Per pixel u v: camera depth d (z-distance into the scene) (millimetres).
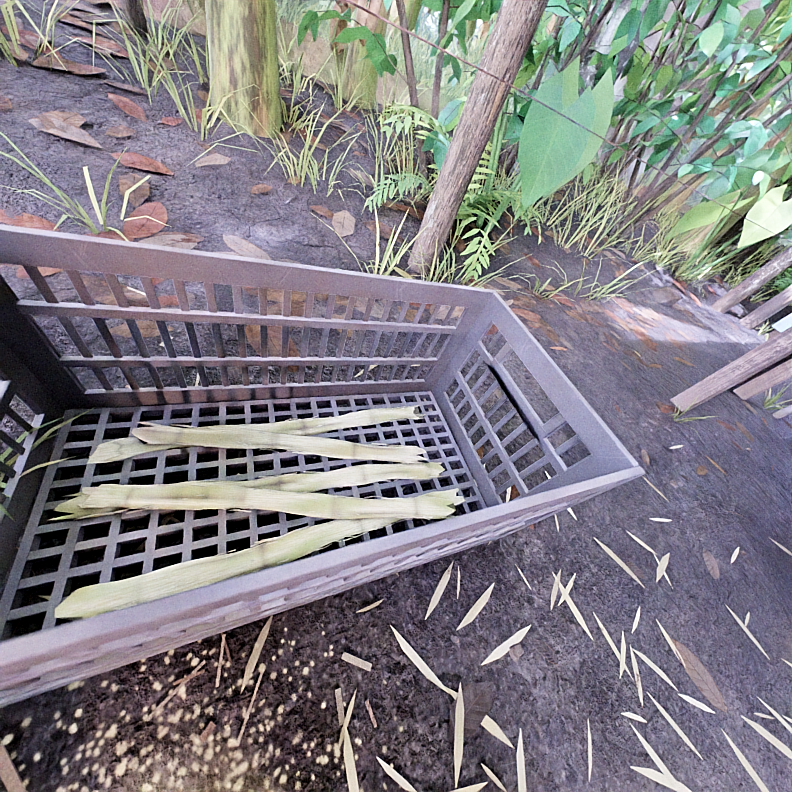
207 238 704
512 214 1501
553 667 371
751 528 661
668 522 592
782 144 1472
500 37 587
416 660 331
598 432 311
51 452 348
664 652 426
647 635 434
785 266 1688
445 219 826
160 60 846
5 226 226
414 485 457
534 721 332
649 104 1537
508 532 399
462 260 1094
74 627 114
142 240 624
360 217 999
